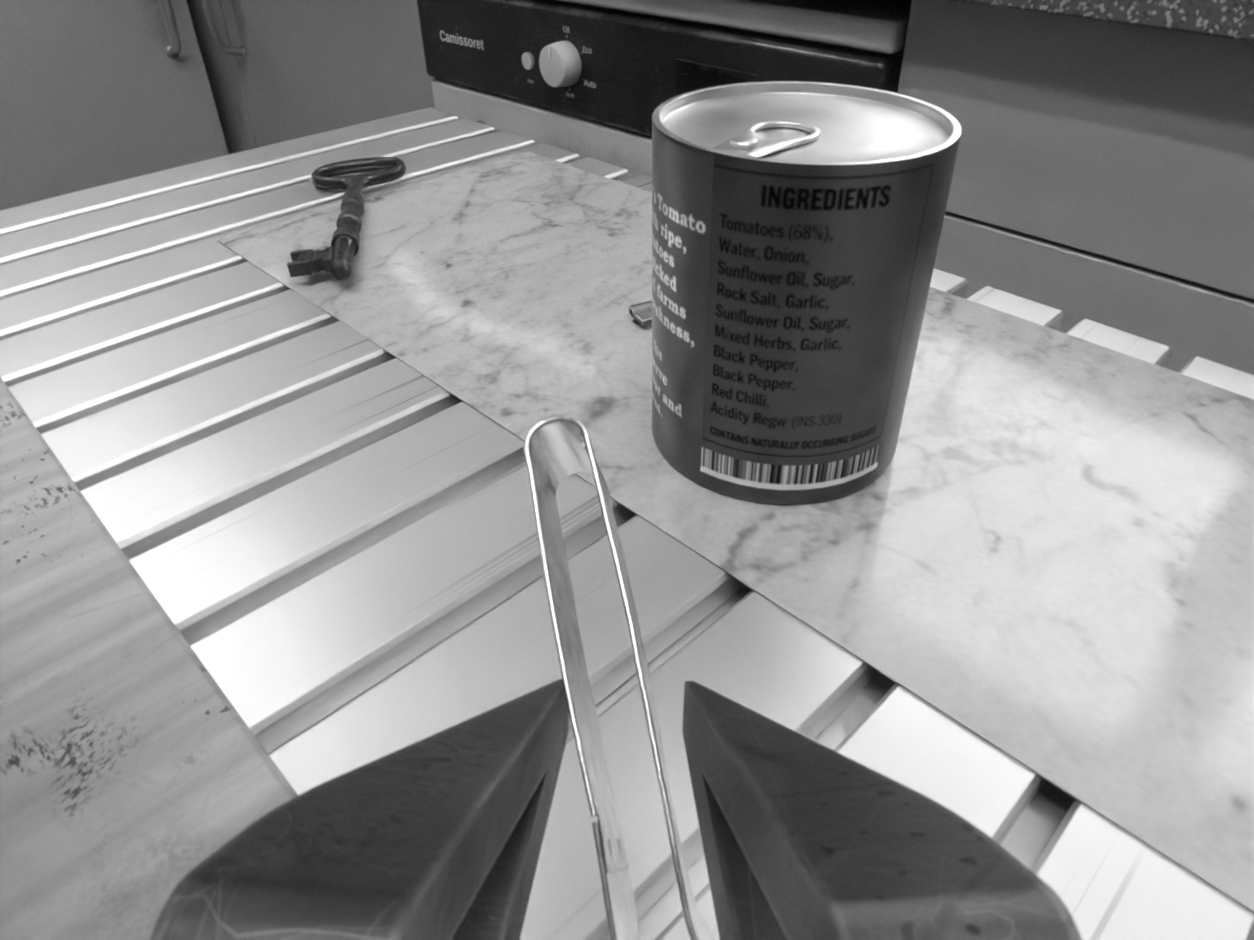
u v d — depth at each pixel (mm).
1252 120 465
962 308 385
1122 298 558
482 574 250
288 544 261
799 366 242
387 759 96
